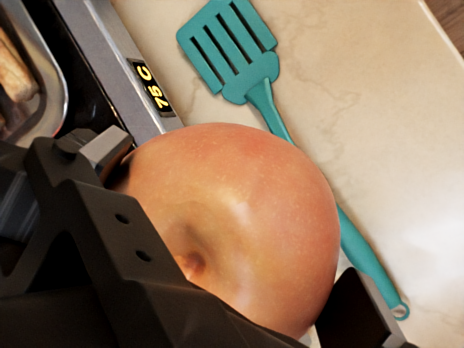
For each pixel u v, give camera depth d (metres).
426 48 0.376
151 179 0.131
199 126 0.149
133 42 0.460
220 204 0.122
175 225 0.127
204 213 0.123
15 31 0.443
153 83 0.443
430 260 0.395
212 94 0.453
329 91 0.410
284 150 0.140
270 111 0.417
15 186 0.093
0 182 0.092
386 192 0.402
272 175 0.129
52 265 0.080
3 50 0.437
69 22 0.437
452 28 1.150
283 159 0.136
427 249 0.395
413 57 0.381
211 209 0.122
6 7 0.437
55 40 0.445
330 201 0.142
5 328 0.052
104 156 0.113
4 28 0.467
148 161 0.136
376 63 0.392
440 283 0.394
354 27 0.395
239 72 0.434
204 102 0.458
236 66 0.434
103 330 0.061
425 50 0.376
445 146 0.380
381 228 0.408
